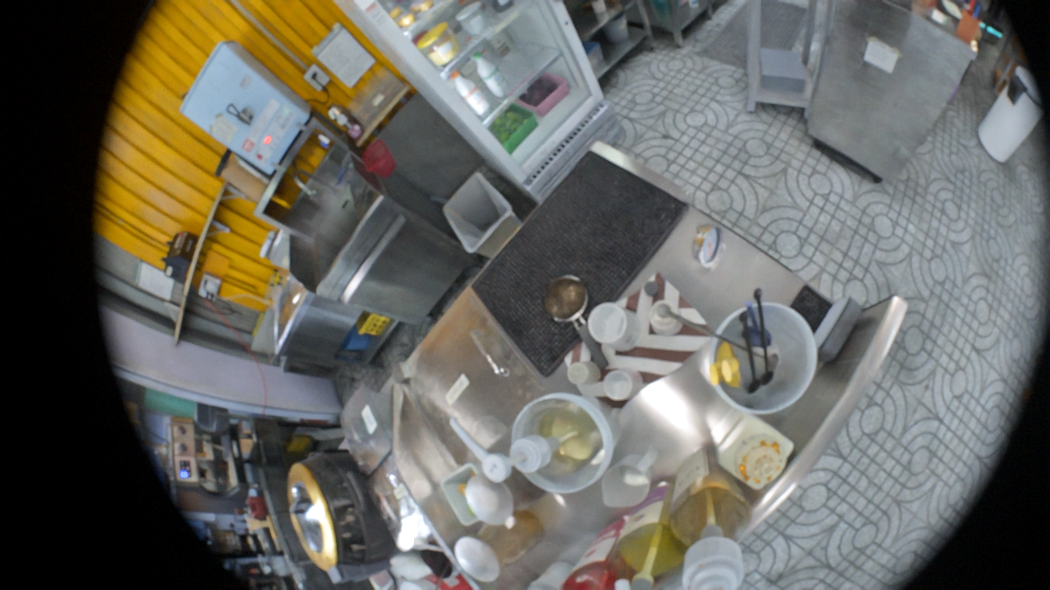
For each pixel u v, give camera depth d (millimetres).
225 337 1167
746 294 461
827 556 521
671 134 1669
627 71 2036
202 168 799
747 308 306
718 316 465
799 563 564
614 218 601
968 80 887
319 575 468
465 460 498
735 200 1375
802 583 496
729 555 124
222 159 776
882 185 1073
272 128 888
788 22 1709
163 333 677
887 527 446
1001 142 595
